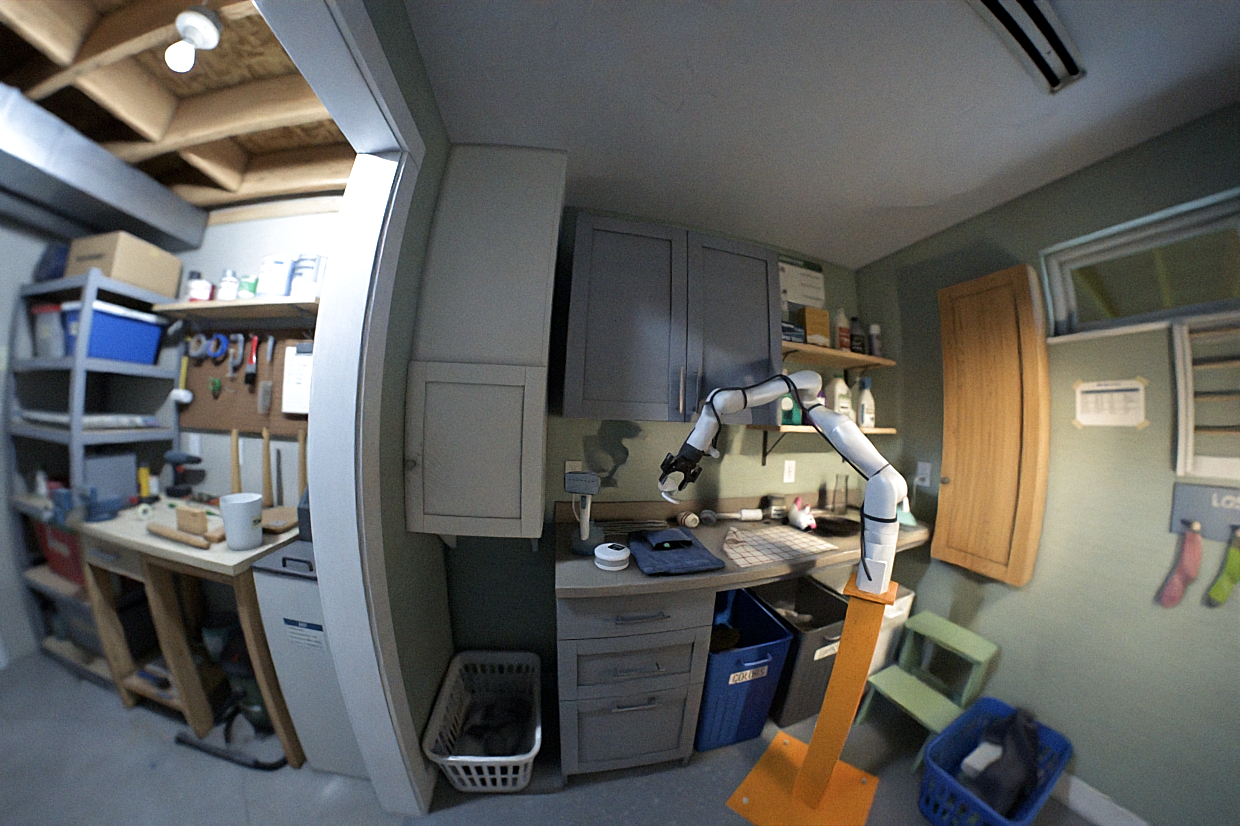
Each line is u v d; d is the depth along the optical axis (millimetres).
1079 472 624
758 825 632
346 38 327
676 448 1451
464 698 1105
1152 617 319
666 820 688
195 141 575
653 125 889
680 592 880
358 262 626
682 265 1140
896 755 775
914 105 606
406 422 884
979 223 948
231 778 442
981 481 910
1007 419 828
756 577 910
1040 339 723
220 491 1002
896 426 1449
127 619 571
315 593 677
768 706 1009
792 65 603
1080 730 386
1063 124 426
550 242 998
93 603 417
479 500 933
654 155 1032
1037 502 708
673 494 1079
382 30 406
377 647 619
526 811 693
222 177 814
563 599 813
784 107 747
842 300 1678
